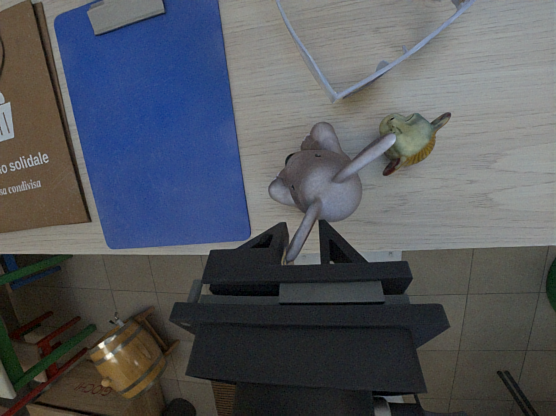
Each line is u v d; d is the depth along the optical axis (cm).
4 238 34.9
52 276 136.8
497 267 95.4
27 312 148.5
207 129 25.7
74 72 26.7
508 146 21.7
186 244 29.3
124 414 110.8
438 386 112.1
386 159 23.9
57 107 27.8
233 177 26.5
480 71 20.7
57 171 29.6
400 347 6.9
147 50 24.8
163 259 120.2
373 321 7.2
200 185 27.3
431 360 109.6
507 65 20.3
